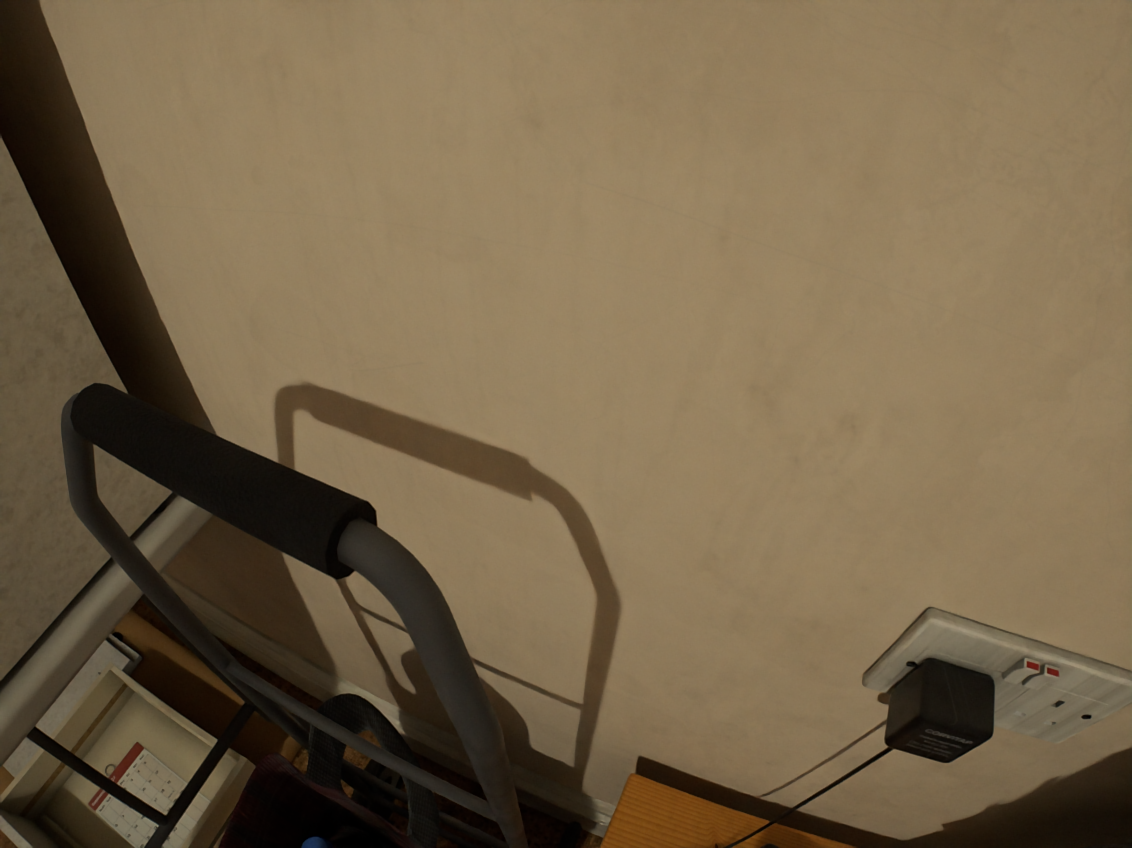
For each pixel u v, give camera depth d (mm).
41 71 260
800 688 371
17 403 289
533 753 740
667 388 250
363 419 359
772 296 203
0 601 303
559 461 311
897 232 169
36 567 326
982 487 215
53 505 331
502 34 174
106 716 920
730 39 151
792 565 293
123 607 394
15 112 294
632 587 365
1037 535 217
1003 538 226
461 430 327
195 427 207
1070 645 247
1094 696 251
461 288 257
